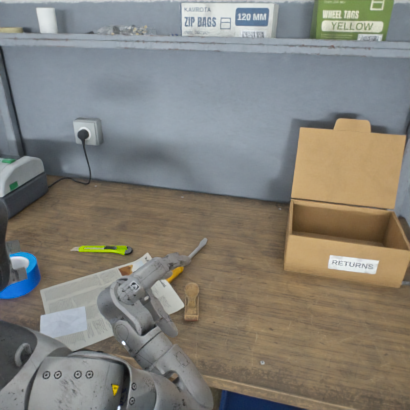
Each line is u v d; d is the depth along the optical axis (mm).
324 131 1006
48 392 370
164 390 448
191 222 1132
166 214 1176
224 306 807
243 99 1140
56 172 1462
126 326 547
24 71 1287
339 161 1004
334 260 871
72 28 1172
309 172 1025
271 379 645
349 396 616
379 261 842
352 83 1041
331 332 742
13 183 1119
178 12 1070
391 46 815
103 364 393
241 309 799
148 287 622
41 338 424
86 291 845
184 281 882
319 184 1022
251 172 1248
